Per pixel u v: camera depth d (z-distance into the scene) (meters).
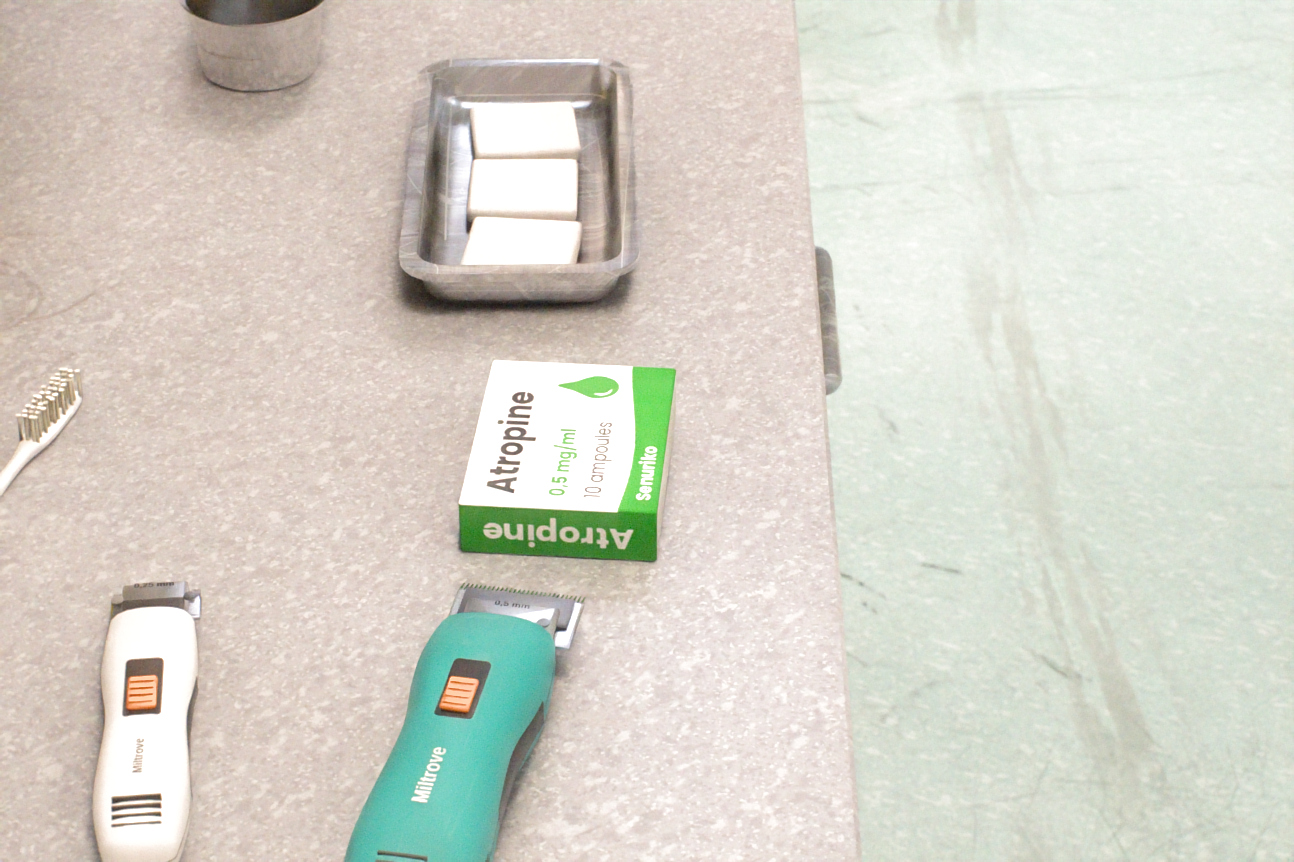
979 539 2.525
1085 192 3.069
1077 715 2.315
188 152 1.287
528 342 1.147
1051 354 2.788
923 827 2.200
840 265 2.937
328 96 1.334
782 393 1.114
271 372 1.128
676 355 1.138
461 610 0.965
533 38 1.387
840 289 2.896
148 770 0.880
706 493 1.055
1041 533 2.532
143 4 1.422
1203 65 3.331
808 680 0.961
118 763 0.883
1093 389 2.734
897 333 2.823
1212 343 2.805
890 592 2.458
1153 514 2.556
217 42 1.322
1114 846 2.181
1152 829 2.198
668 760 0.926
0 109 1.324
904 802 2.225
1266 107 3.239
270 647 0.977
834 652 0.974
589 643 0.979
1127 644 2.395
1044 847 2.180
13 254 1.209
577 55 1.371
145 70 1.358
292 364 1.133
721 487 1.059
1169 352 2.791
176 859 0.870
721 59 1.366
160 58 1.370
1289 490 2.588
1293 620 2.422
